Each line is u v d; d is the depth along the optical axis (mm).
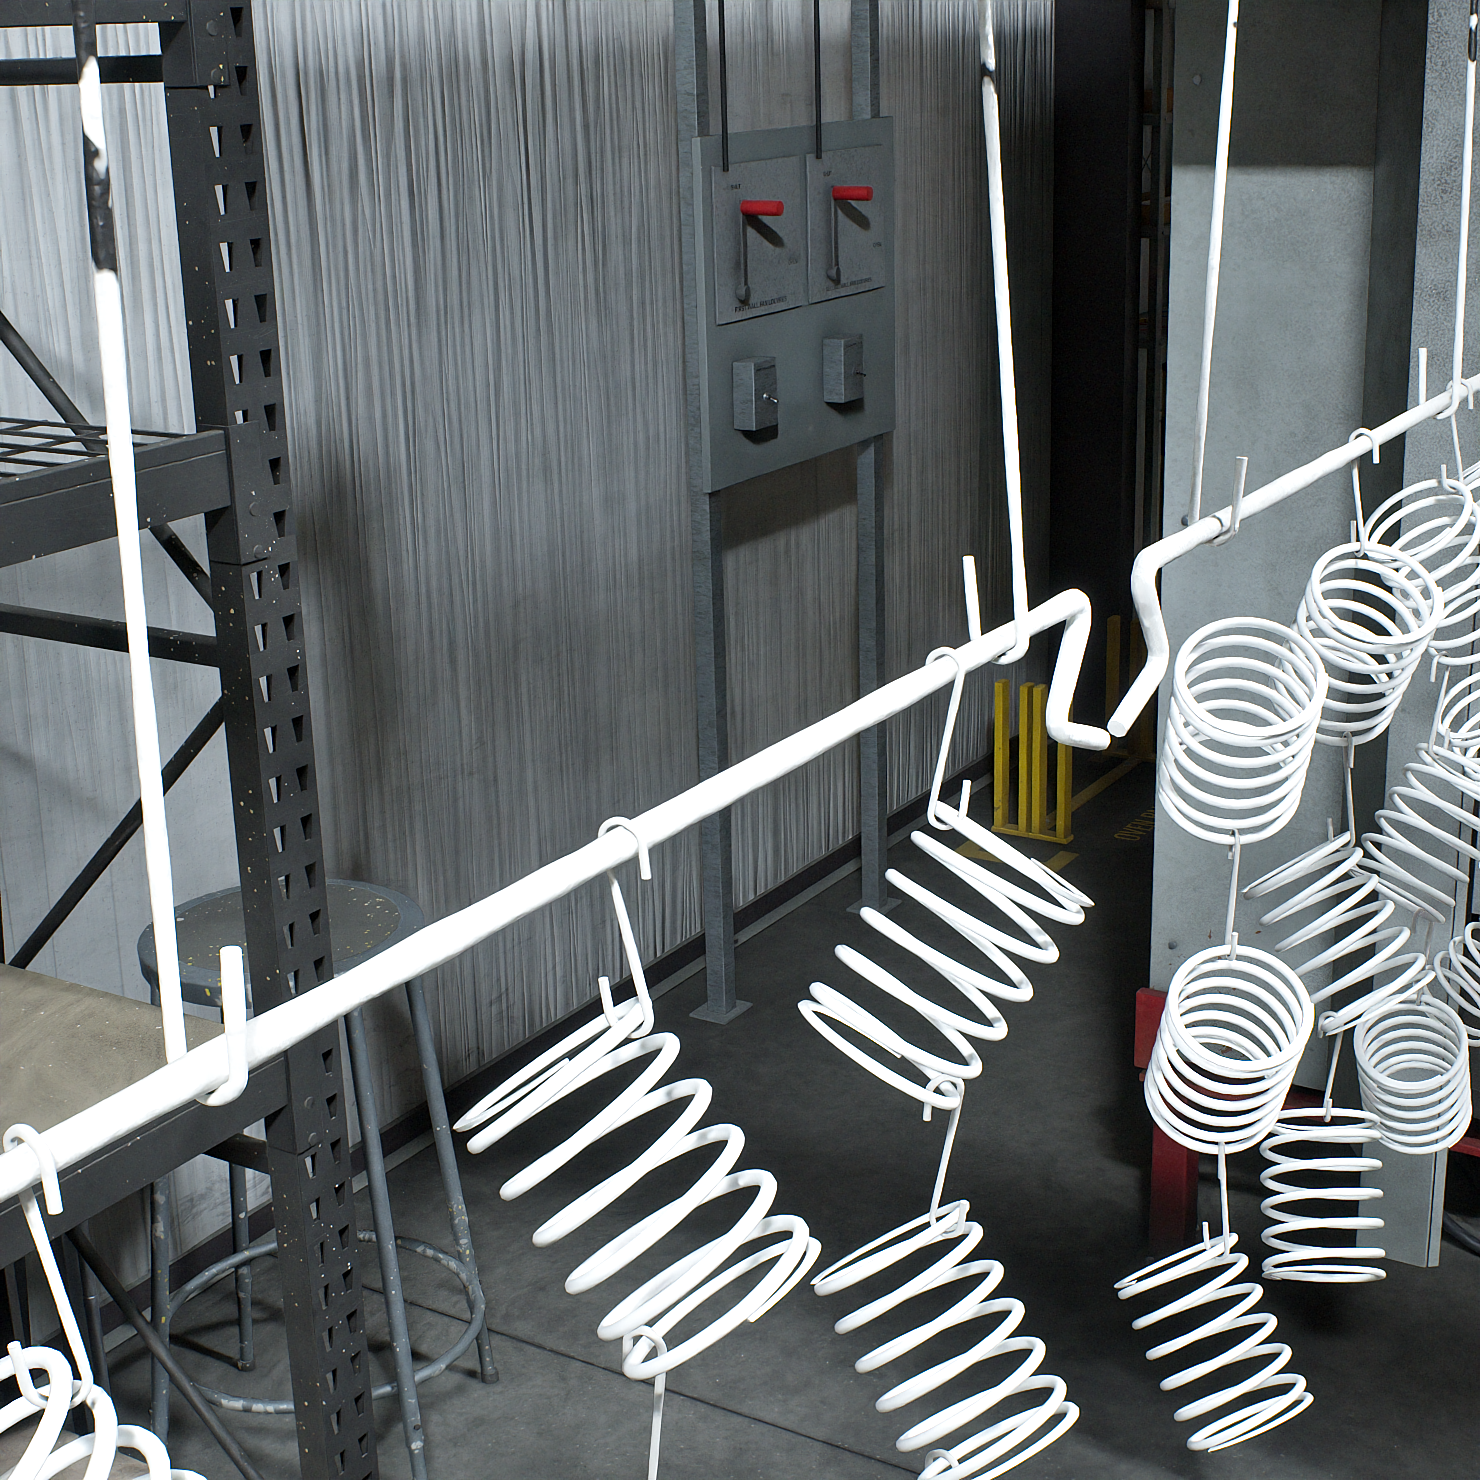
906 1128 3950
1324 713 2896
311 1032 625
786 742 832
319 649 3590
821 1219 3661
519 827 4109
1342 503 2810
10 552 1916
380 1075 3875
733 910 4795
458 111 3691
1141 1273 1408
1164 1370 3226
